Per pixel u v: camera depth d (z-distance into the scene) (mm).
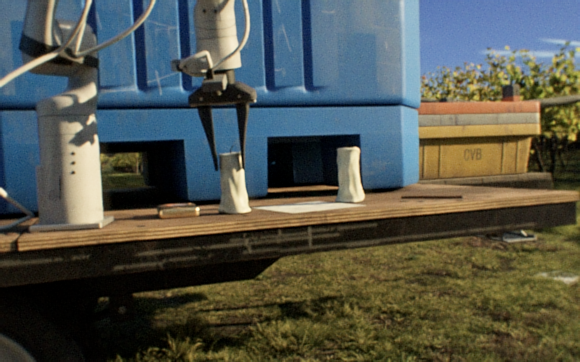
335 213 941
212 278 1211
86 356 963
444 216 1021
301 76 1248
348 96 1290
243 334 2078
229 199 979
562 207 1116
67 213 846
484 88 7644
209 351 1909
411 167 1436
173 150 1343
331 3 1265
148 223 892
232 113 1206
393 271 3006
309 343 1878
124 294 1147
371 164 1328
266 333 2026
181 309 2452
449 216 1025
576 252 3325
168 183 1649
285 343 1909
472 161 1929
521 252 3375
